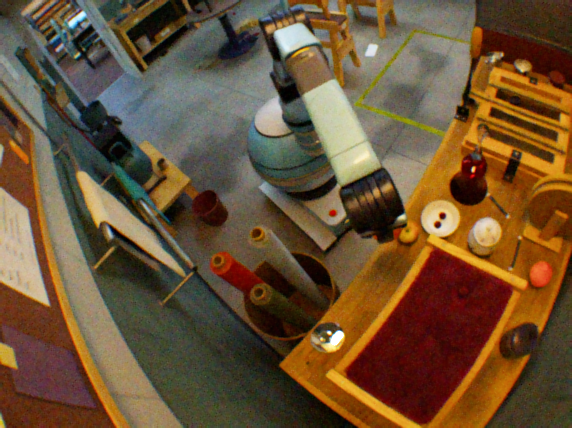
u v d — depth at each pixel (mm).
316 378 651
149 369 445
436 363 514
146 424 279
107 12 4254
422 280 679
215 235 2078
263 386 781
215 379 611
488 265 631
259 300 860
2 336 204
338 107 496
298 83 549
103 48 6079
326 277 1402
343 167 456
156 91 3902
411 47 2663
